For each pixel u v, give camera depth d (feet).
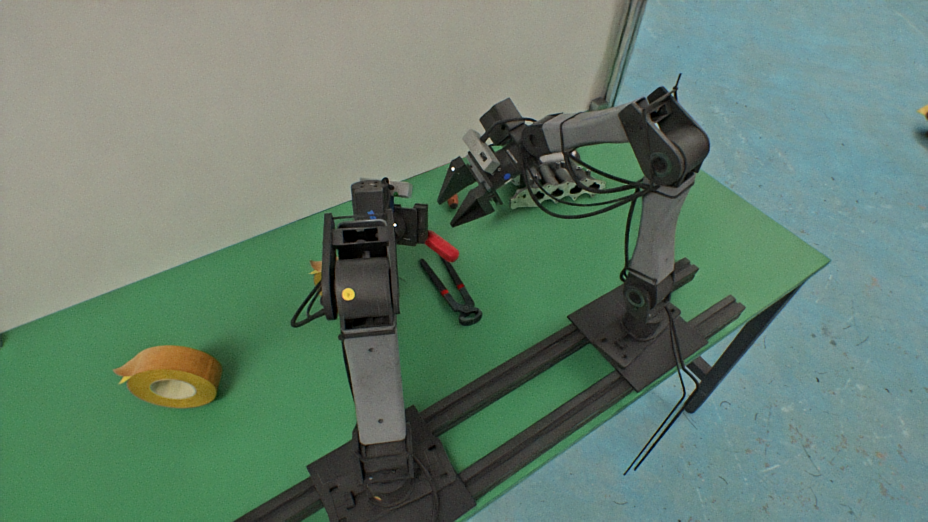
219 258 3.703
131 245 3.345
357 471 2.295
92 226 3.122
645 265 2.828
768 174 8.774
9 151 2.633
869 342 6.611
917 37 12.505
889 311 6.955
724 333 3.471
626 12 4.475
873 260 7.562
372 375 2.051
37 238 2.987
